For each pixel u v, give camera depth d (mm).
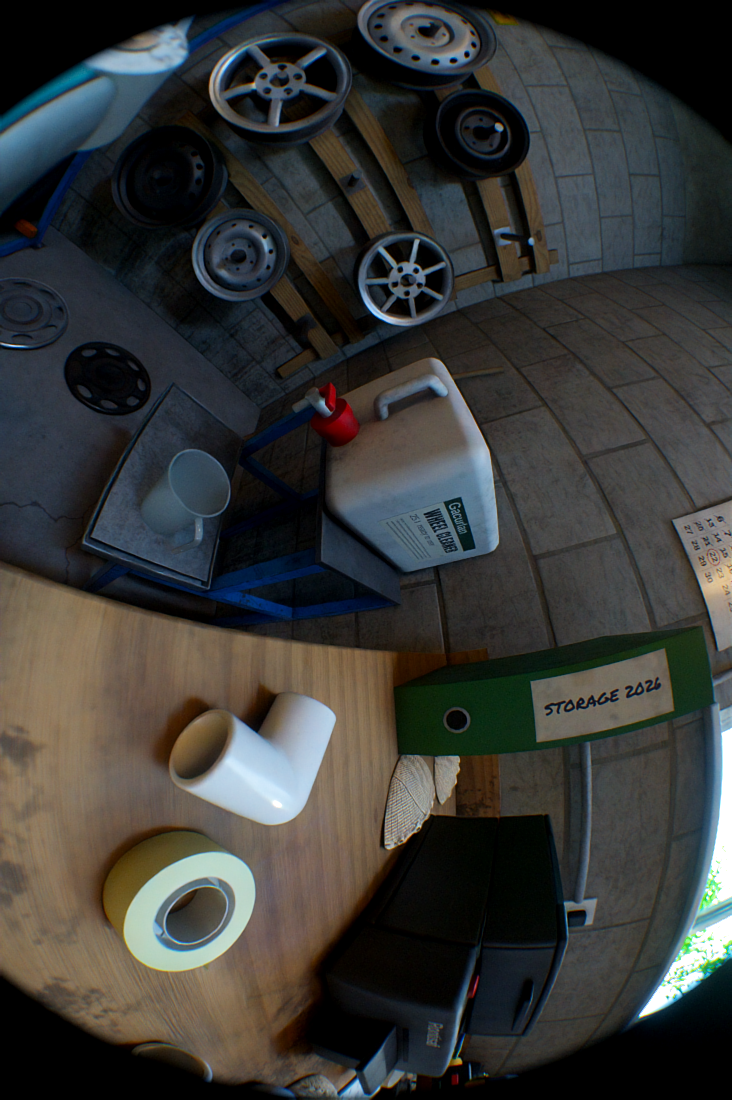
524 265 746
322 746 100
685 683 117
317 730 102
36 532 477
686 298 379
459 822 208
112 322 700
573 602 444
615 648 187
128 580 726
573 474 528
